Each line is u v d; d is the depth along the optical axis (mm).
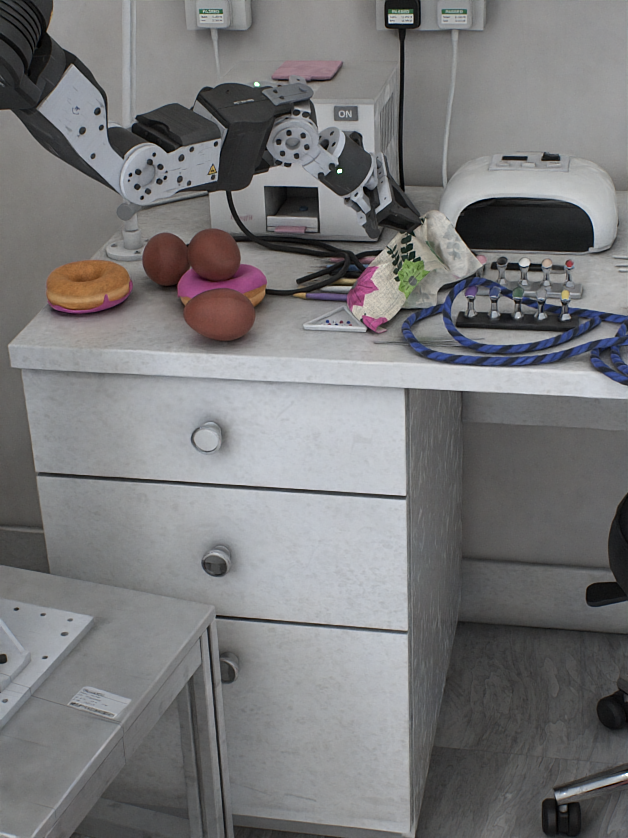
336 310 1683
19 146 2231
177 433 1675
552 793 2055
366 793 1857
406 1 1962
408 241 1655
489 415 2210
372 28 2045
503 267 1714
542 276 1770
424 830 1998
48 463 1729
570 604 2381
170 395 1654
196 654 1642
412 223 1625
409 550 1707
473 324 1632
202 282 1693
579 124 2048
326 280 1746
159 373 1621
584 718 2201
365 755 1830
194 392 1646
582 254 1830
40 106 1260
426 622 1899
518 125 2065
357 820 1880
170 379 1645
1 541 2554
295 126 1493
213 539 1730
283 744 1848
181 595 1776
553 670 2311
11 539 2548
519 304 1626
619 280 1748
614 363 1526
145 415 1672
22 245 2306
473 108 2067
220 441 1638
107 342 1639
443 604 2102
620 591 1853
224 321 1593
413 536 1714
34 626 1627
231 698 1832
